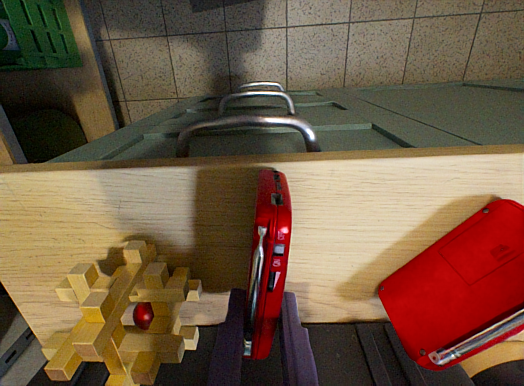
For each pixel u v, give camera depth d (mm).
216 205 206
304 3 832
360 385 203
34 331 286
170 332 188
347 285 236
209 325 269
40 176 201
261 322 159
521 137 275
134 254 199
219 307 256
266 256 136
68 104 886
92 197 208
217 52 904
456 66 890
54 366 158
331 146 312
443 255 198
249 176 194
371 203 199
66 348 168
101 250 231
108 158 312
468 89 706
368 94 667
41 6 682
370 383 203
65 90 866
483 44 858
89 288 181
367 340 230
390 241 213
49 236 227
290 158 196
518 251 161
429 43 864
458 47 865
